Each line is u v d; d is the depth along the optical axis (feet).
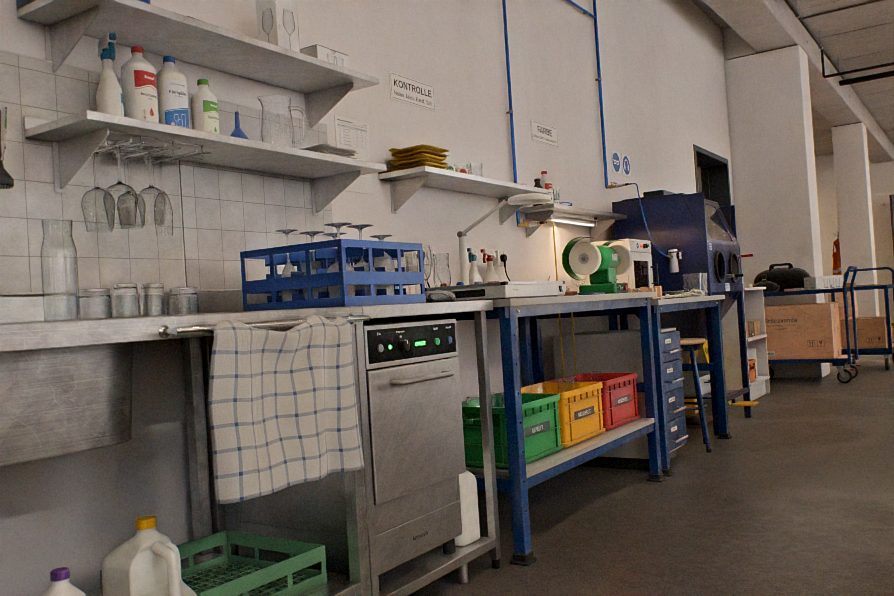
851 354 25.038
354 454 6.451
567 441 10.594
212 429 5.441
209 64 8.685
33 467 6.965
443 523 8.302
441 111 12.625
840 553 8.754
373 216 11.057
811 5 25.467
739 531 9.791
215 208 8.764
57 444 5.127
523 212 14.575
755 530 9.790
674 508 11.038
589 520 10.707
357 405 7.090
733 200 27.075
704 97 24.941
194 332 5.384
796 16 24.592
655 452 12.736
